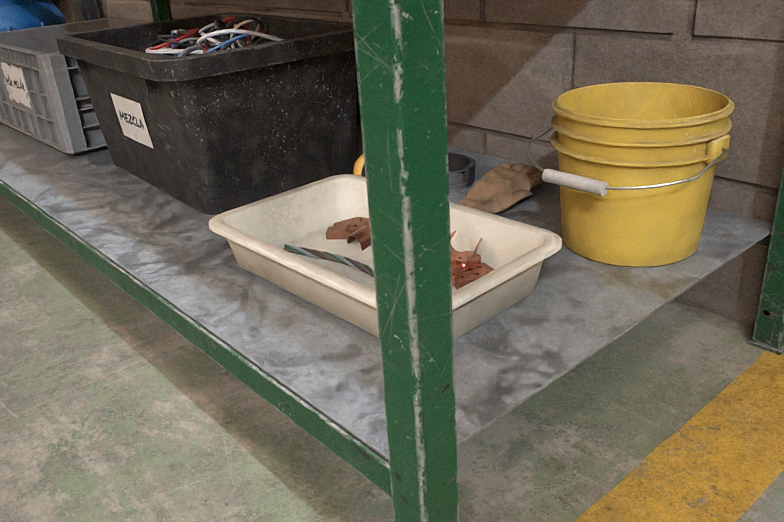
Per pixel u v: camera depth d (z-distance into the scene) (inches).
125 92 48.86
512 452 34.67
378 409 26.78
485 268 35.79
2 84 70.31
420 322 19.09
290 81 46.14
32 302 52.53
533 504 31.52
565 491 32.12
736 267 43.16
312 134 48.81
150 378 42.46
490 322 32.04
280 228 40.82
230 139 44.91
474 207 43.40
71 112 59.68
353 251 39.59
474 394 27.26
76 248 45.62
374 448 24.82
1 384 42.85
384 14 15.82
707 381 38.86
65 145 60.49
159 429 37.98
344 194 43.33
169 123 44.74
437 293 19.21
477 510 31.41
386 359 20.45
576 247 37.59
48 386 42.35
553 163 51.09
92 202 50.29
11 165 60.21
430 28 16.37
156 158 49.36
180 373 42.75
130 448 36.70
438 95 17.15
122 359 44.58
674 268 35.72
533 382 27.73
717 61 39.95
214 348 32.88
